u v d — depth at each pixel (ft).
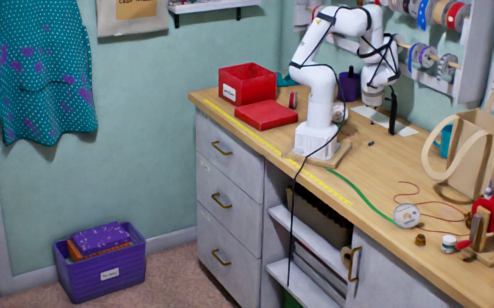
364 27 7.009
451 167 6.168
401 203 6.014
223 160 8.651
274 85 8.639
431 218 6.225
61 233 9.803
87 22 8.764
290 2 9.989
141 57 9.353
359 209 6.336
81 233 9.688
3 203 9.157
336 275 7.771
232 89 8.523
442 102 7.744
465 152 6.081
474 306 5.152
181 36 9.543
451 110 7.649
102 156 9.650
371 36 7.229
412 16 7.412
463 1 7.173
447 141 7.264
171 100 9.870
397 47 7.874
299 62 7.141
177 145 10.234
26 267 9.728
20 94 8.605
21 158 9.035
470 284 5.335
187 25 9.523
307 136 7.104
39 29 8.373
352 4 8.767
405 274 5.927
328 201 6.594
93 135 9.447
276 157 7.297
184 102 9.998
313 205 8.004
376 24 7.158
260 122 7.841
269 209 8.092
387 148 7.560
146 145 9.954
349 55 9.041
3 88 8.443
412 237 5.927
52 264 9.931
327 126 7.177
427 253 5.709
